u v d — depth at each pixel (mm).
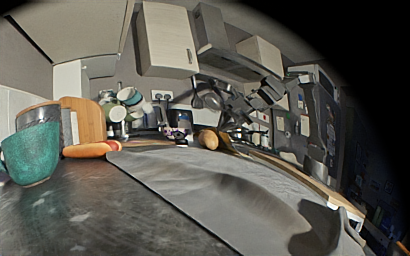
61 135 340
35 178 196
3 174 290
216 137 368
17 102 253
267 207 108
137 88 877
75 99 495
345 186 1006
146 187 156
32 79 278
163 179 167
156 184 155
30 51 165
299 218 90
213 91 832
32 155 170
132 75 791
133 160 237
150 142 464
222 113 310
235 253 84
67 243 98
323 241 83
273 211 104
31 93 317
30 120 259
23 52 141
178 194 136
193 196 133
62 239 102
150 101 959
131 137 744
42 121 275
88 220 116
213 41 394
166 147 383
